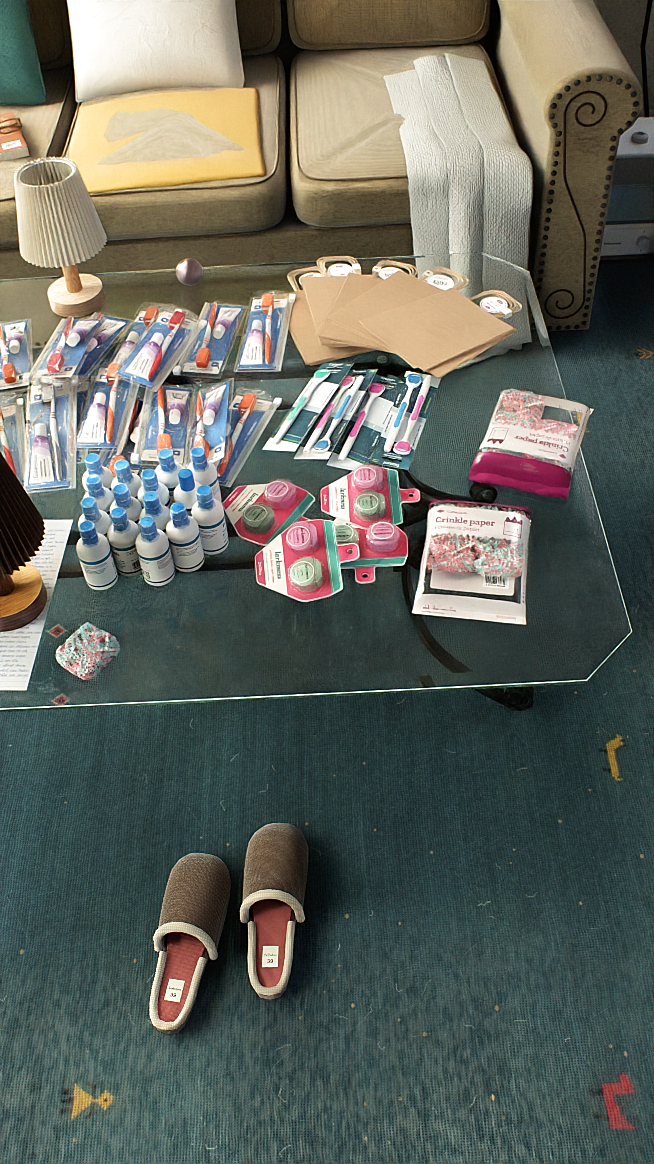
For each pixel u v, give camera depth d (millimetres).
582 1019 1415
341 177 2147
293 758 1710
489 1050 1394
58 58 2509
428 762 1694
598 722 1730
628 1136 1314
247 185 2148
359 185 2145
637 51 2880
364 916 1527
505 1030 1410
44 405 1603
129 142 2268
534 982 1452
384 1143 1323
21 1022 1443
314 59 2526
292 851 1544
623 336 2417
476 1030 1412
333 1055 1399
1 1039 1429
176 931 1452
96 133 2307
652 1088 1351
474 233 2172
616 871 1555
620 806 1626
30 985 1478
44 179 1733
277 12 2476
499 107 2301
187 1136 1338
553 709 1751
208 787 1681
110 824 1644
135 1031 1430
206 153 2210
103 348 1713
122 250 2260
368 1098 1360
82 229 1707
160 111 2349
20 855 1614
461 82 2354
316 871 1577
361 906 1538
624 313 2475
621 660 1811
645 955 1469
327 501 1491
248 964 1459
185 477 1392
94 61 2373
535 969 1464
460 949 1488
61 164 1709
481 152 2128
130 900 1558
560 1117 1334
